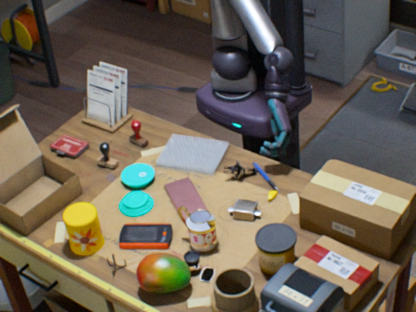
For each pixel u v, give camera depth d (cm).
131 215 197.3
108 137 225.3
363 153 344.9
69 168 215.6
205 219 187.1
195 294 175.2
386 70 395.5
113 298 177.1
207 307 171.9
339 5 356.6
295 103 238.9
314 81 393.2
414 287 236.1
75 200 204.6
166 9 463.5
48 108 396.4
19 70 429.8
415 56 400.2
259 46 203.0
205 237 182.3
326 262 171.2
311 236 186.3
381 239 174.6
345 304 166.5
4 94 400.6
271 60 200.2
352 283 165.6
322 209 180.5
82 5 485.6
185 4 454.4
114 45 440.6
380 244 175.7
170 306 173.1
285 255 173.7
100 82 225.0
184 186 203.5
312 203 181.3
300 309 150.1
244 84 239.5
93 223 184.1
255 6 205.0
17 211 202.6
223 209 196.7
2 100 401.7
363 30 384.3
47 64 402.7
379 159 340.6
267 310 152.3
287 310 152.2
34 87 413.8
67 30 461.0
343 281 166.4
